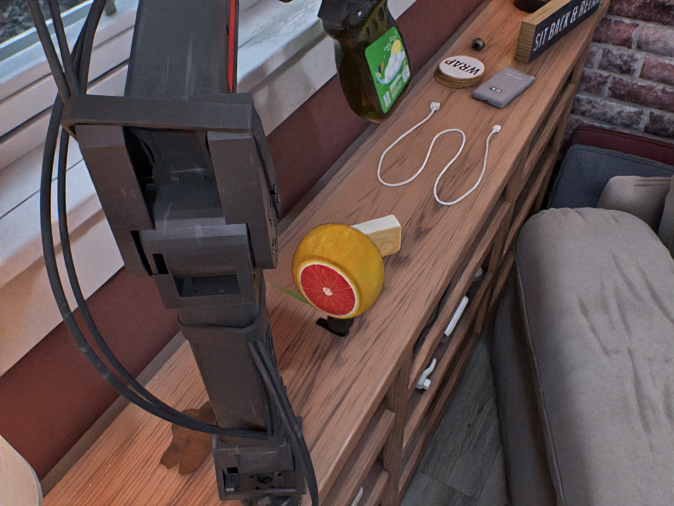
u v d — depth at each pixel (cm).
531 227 113.2
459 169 96.8
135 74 29.7
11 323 49.6
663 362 83.8
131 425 66.3
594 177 159.1
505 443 136.7
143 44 30.8
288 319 76.1
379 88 71.5
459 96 112.5
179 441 64.6
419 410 117.0
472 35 130.1
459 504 137.5
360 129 104.5
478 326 158.1
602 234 104.4
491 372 162.2
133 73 29.8
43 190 29.4
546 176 181.6
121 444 64.7
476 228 88.3
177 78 29.5
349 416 66.1
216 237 32.2
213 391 43.3
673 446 75.8
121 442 64.9
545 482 103.0
